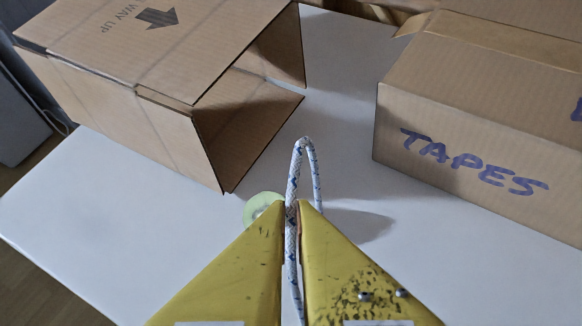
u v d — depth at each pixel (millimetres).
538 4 453
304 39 676
